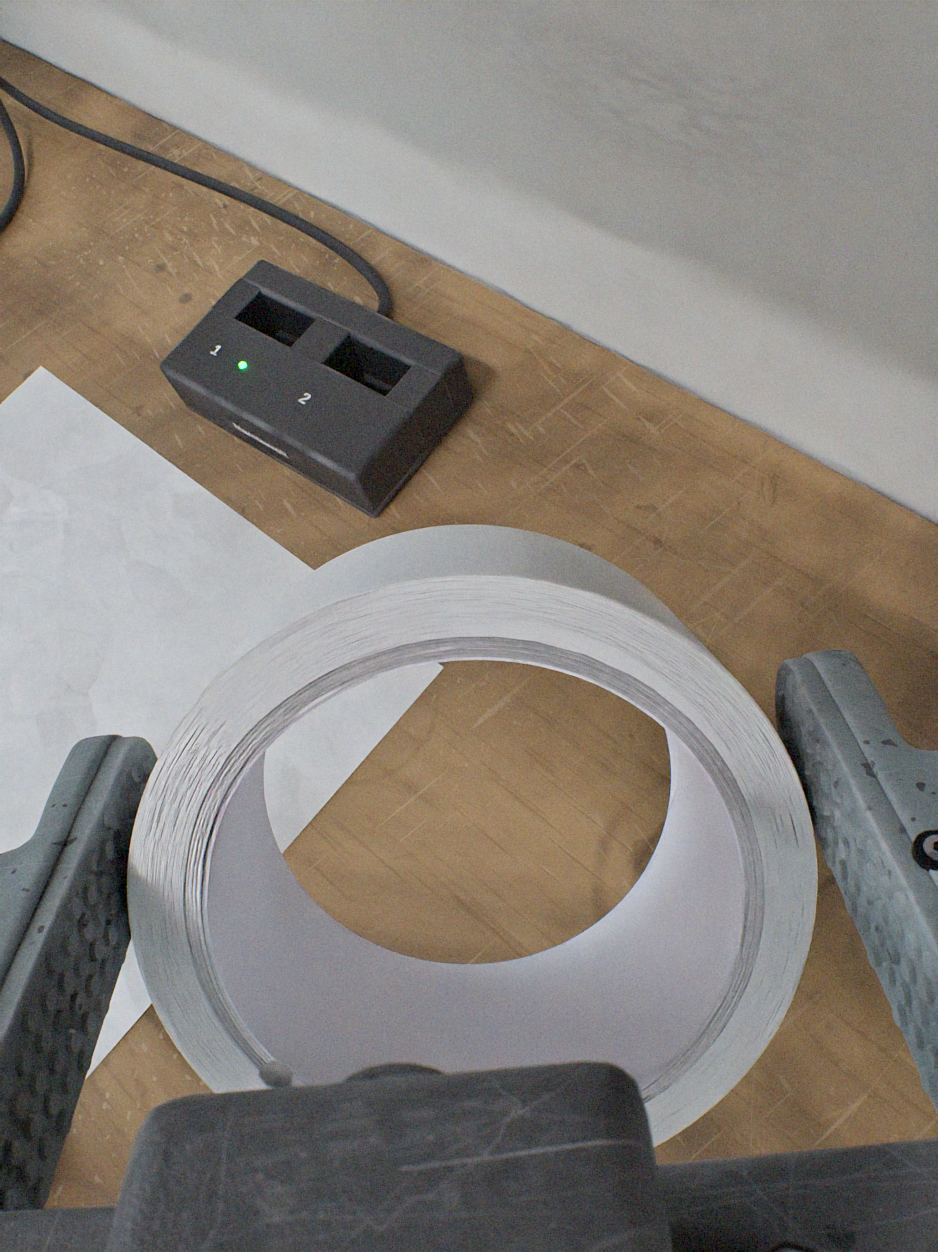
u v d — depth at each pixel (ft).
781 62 0.897
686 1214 0.229
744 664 1.214
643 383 1.427
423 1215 0.169
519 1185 0.172
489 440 1.439
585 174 1.216
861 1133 0.977
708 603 1.259
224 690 0.429
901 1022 0.366
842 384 1.187
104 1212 0.250
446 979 0.616
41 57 2.179
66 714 1.385
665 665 0.427
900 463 1.225
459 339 1.535
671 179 1.118
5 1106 0.346
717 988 0.472
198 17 1.566
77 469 1.581
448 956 1.137
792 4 0.843
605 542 1.327
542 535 0.554
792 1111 0.998
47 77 2.106
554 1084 0.187
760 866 0.451
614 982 0.563
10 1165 0.342
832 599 1.226
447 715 1.267
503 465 1.415
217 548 1.454
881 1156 0.234
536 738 1.229
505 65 1.160
